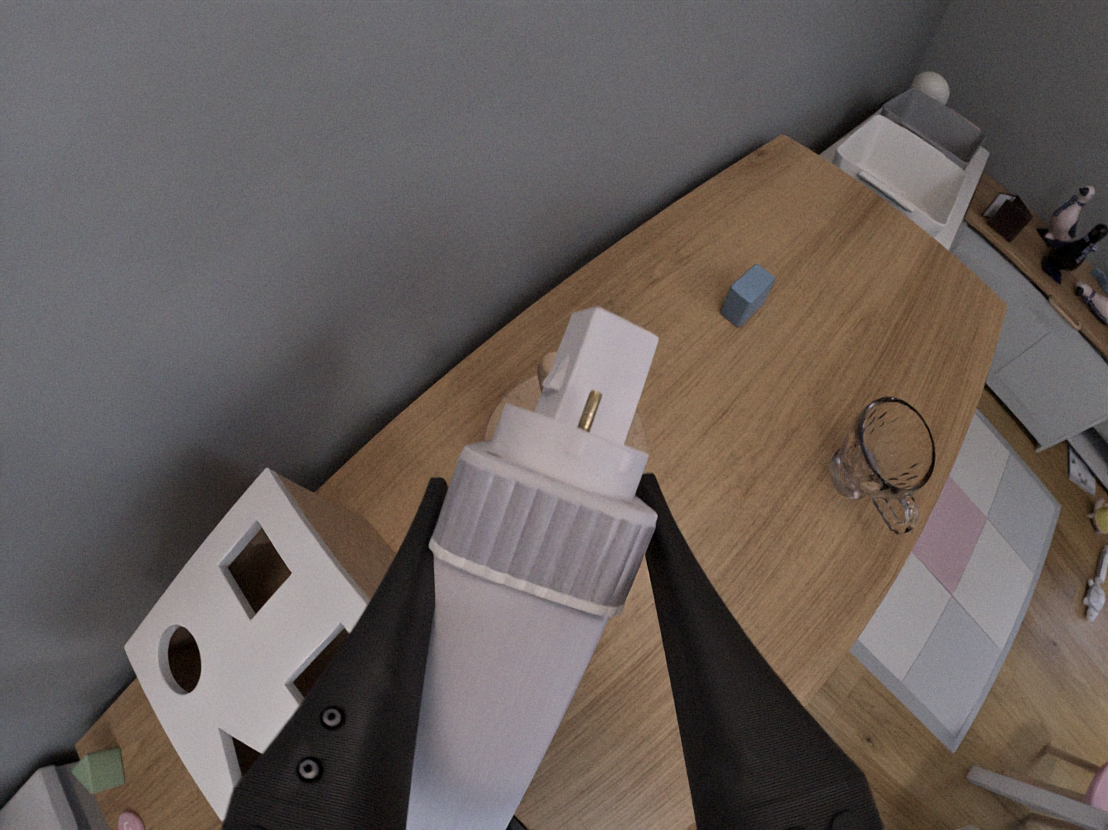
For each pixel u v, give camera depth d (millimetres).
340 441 376
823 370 377
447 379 388
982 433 1103
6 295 101
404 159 233
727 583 313
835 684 886
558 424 74
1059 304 757
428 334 372
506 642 75
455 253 328
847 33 472
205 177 151
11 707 182
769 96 472
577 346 81
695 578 68
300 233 217
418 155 238
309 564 198
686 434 360
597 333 80
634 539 71
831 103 637
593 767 265
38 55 66
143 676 170
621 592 71
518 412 78
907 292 412
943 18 758
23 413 130
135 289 155
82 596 212
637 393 84
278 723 166
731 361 384
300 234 218
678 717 58
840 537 319
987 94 819
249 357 244
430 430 371
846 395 367
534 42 224
